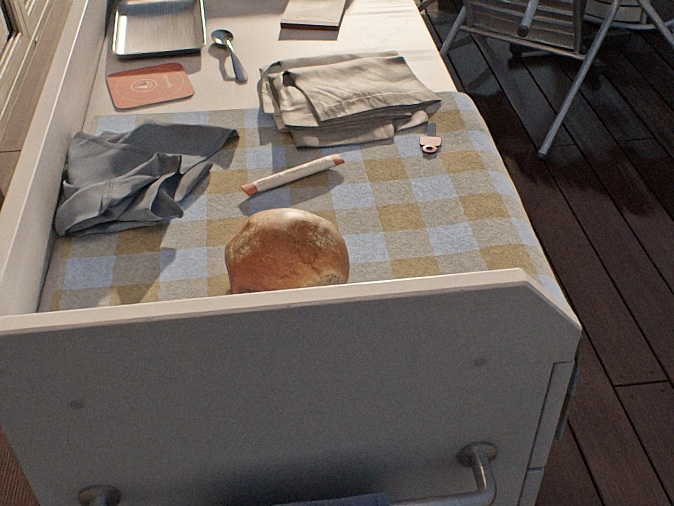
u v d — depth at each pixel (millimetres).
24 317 517
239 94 883
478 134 805
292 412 598
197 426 595
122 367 542
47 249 665
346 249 618
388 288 534
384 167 762
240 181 747
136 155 741
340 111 819
